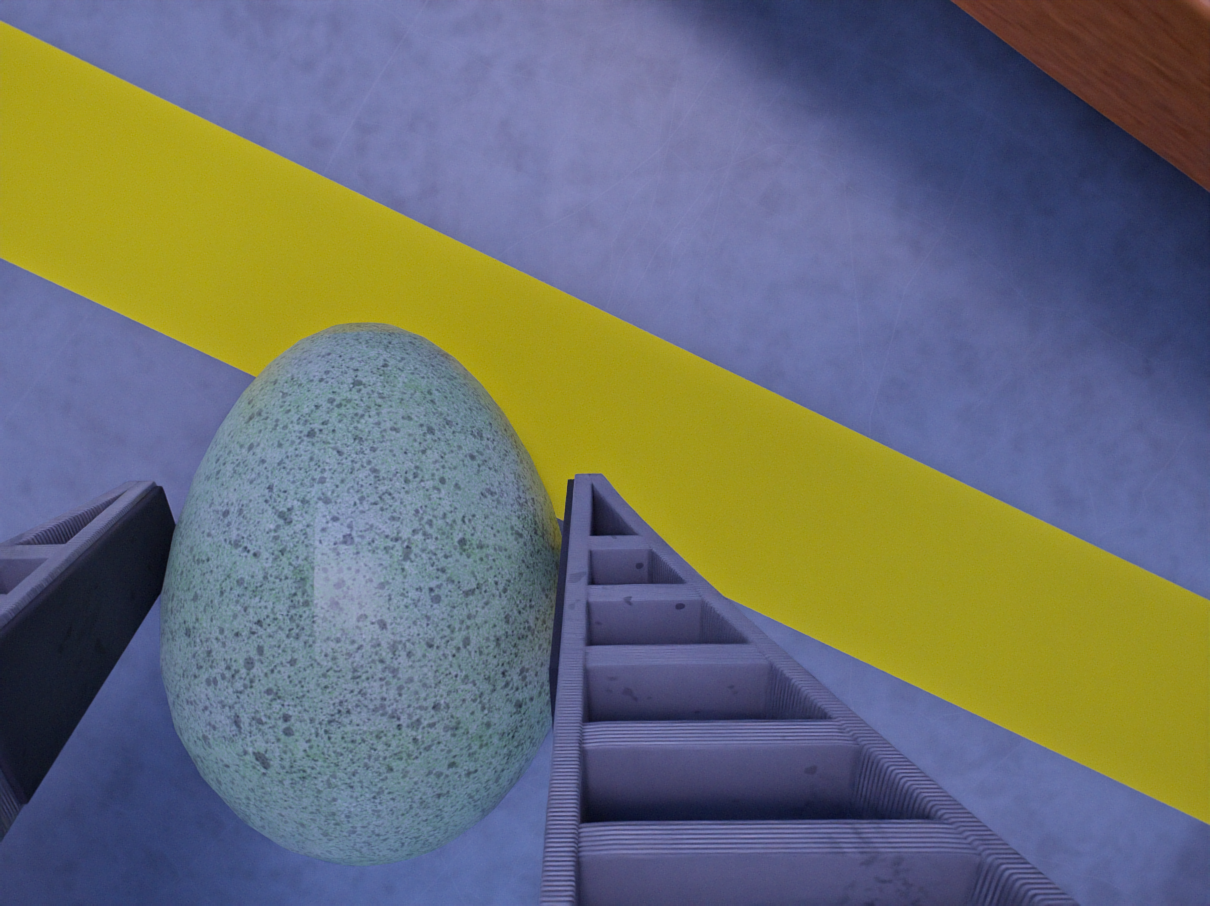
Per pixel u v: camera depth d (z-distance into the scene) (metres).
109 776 0.162
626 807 0.074
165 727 0.161
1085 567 0.153
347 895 0.164
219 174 0.147
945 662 0.156
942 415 0.150
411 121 0.146
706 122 0.145
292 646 0.096
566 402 0.151
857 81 0.143
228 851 0.163
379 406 0.107
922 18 0.142
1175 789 0.158
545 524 0.118
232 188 0.147
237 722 0.098
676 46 0.143
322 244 0.148
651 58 0.144
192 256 0.149
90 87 0.146
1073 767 0.158
